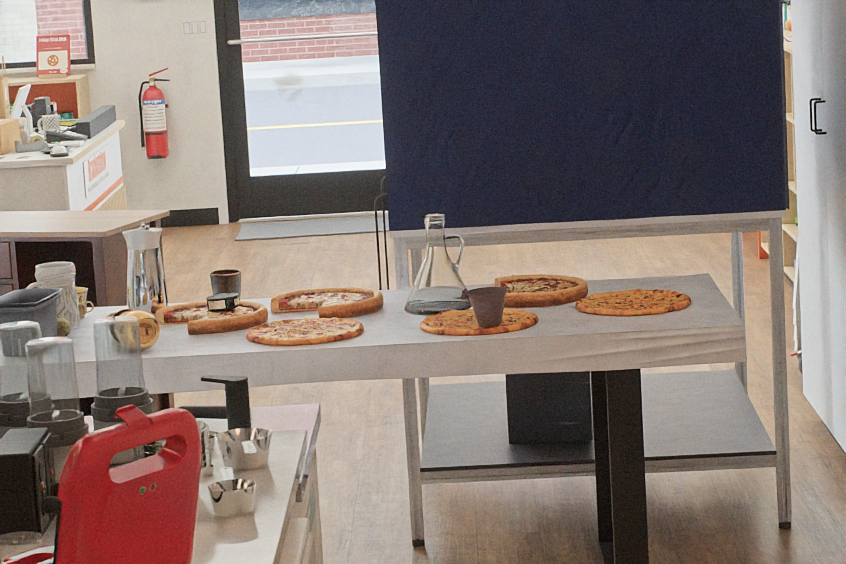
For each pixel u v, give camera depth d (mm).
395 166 6454
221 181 13546
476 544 6636
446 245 6502
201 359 5676
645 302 5962
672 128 6414
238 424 4051
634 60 6382
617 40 6372
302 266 11840
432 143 6438
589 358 5660
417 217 6476
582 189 6449
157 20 13396
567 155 6431
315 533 4380
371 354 5668
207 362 5676
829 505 6825
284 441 3891
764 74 6381
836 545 6418
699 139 6410
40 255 7503
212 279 6309
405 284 6524
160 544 2872
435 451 6795
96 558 2783
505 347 5661
